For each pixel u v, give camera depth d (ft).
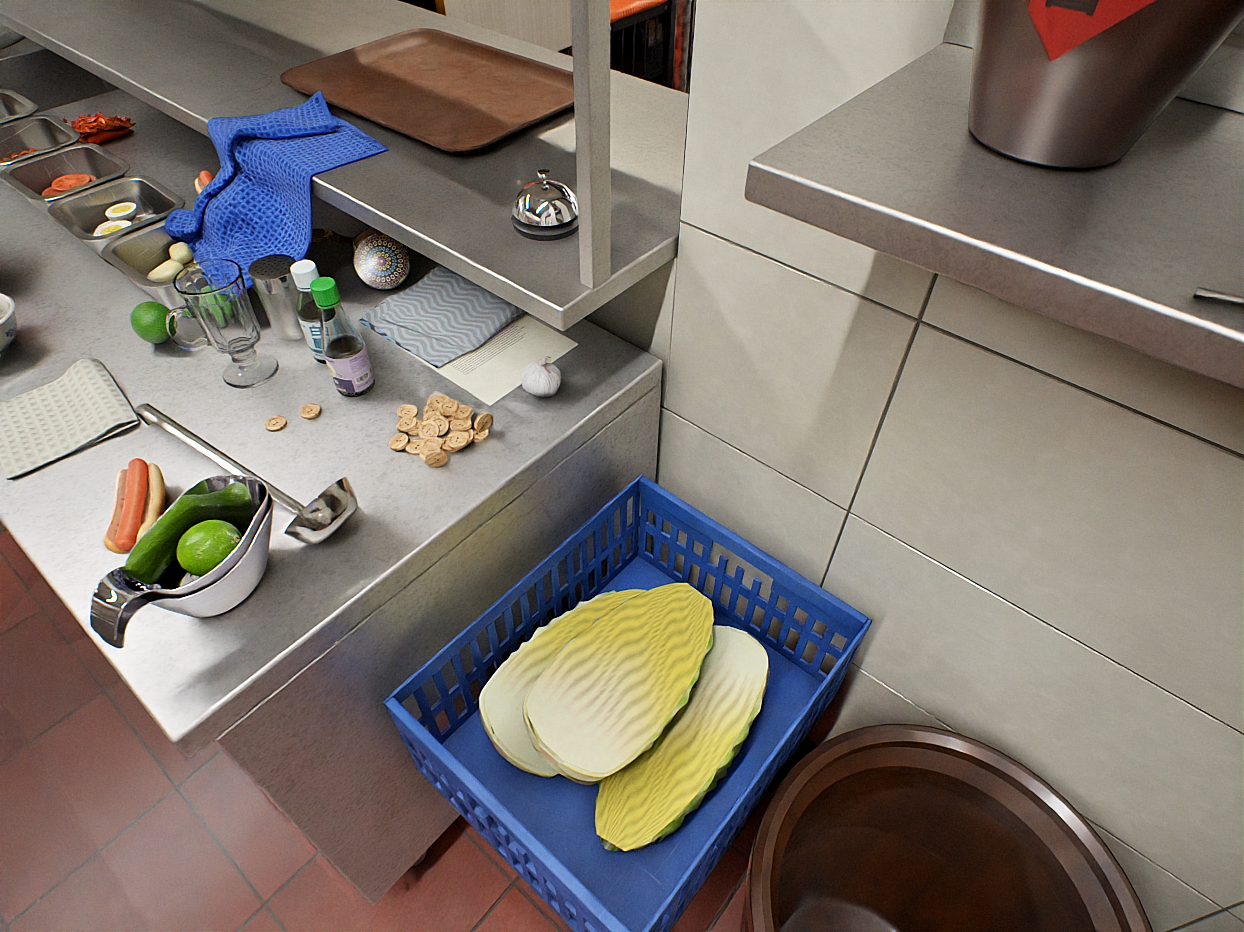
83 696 4.995
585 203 2.433
